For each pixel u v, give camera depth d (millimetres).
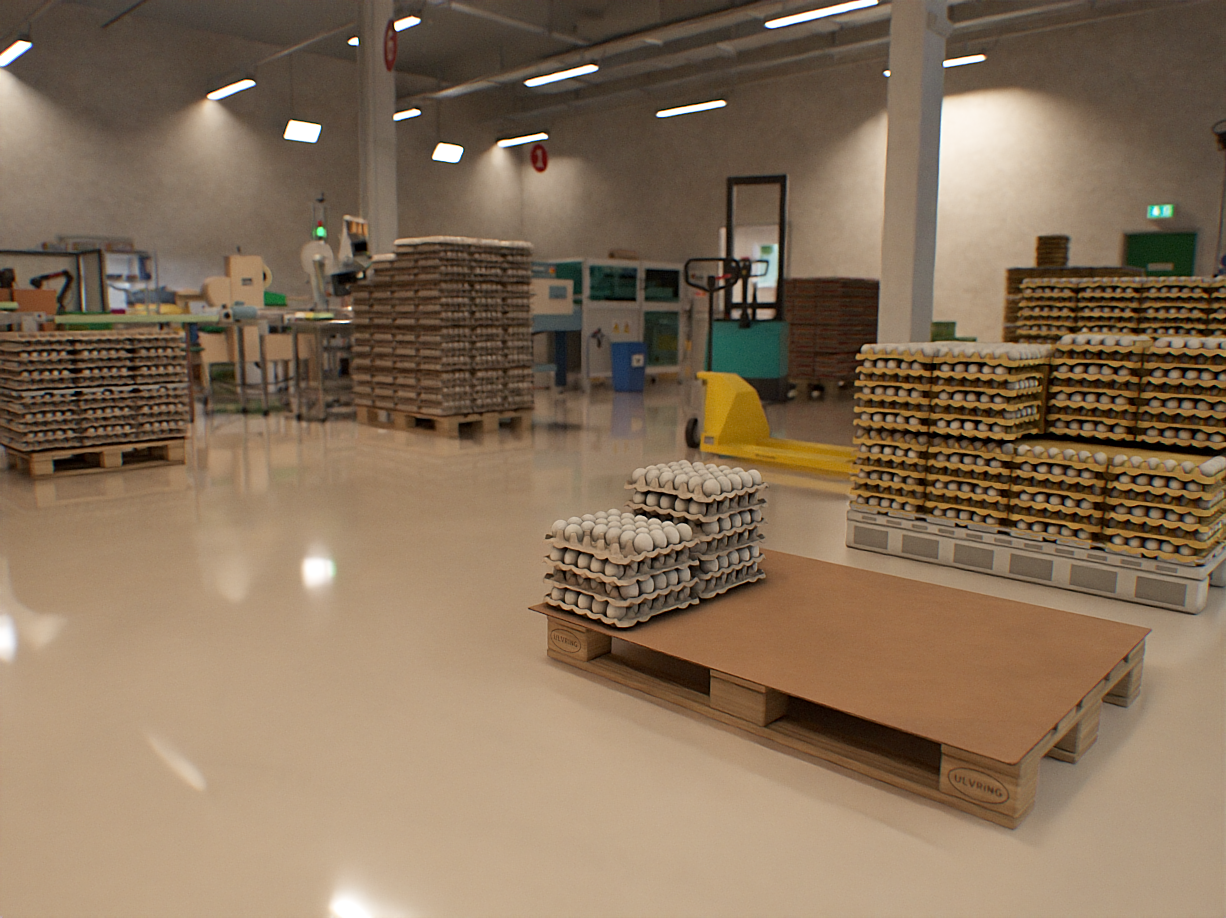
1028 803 1616
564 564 2259
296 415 7670
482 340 6697
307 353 9241
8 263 9528
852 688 1833
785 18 11517
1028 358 3126
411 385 6774
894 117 6324
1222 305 4235
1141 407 3053
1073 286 4689
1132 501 2822
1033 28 12521
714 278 5972
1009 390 3080
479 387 6740
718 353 9058
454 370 6616
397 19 11763
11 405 4847
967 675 1899
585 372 10380
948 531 3246
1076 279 4710
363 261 8734
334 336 9511
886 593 2461
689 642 2089
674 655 2009
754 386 8941
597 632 2321
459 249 6463
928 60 6199
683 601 2303
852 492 3498
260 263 8638
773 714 1964
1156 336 4442
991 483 3125
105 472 5056
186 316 7198
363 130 10723
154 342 5201
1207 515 2693
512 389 7027
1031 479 3069
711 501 2329
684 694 2112
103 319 6760
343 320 8267
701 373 5980
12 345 4730
